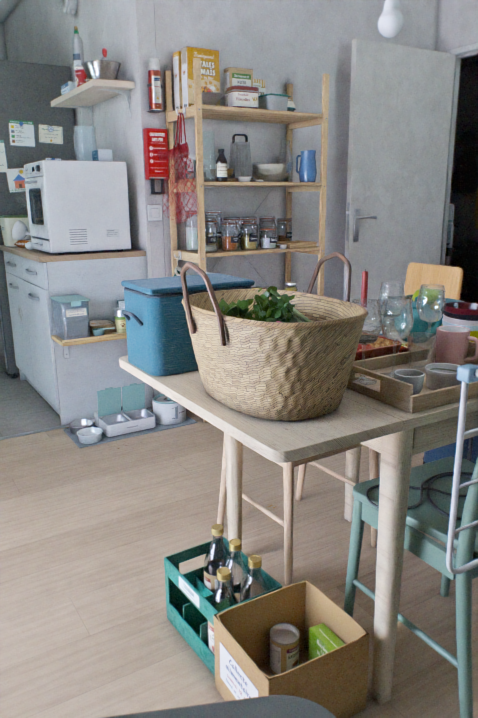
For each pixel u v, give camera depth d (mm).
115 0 3158
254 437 1118
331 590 1865
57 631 1701
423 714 1414
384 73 3604
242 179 3096
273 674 1525
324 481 2584
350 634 1438
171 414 3236
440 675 1529
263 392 1167
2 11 4926
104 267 3192
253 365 1154
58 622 1737
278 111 3095
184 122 2958
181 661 1585
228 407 1281
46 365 3293
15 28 4936
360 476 2627
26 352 3706
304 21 3458
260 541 2137
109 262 3200
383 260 3931
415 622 1721
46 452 2915
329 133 3716
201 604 1533
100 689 1497
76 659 1596
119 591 1872
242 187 3488
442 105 3899
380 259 3915
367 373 1332
